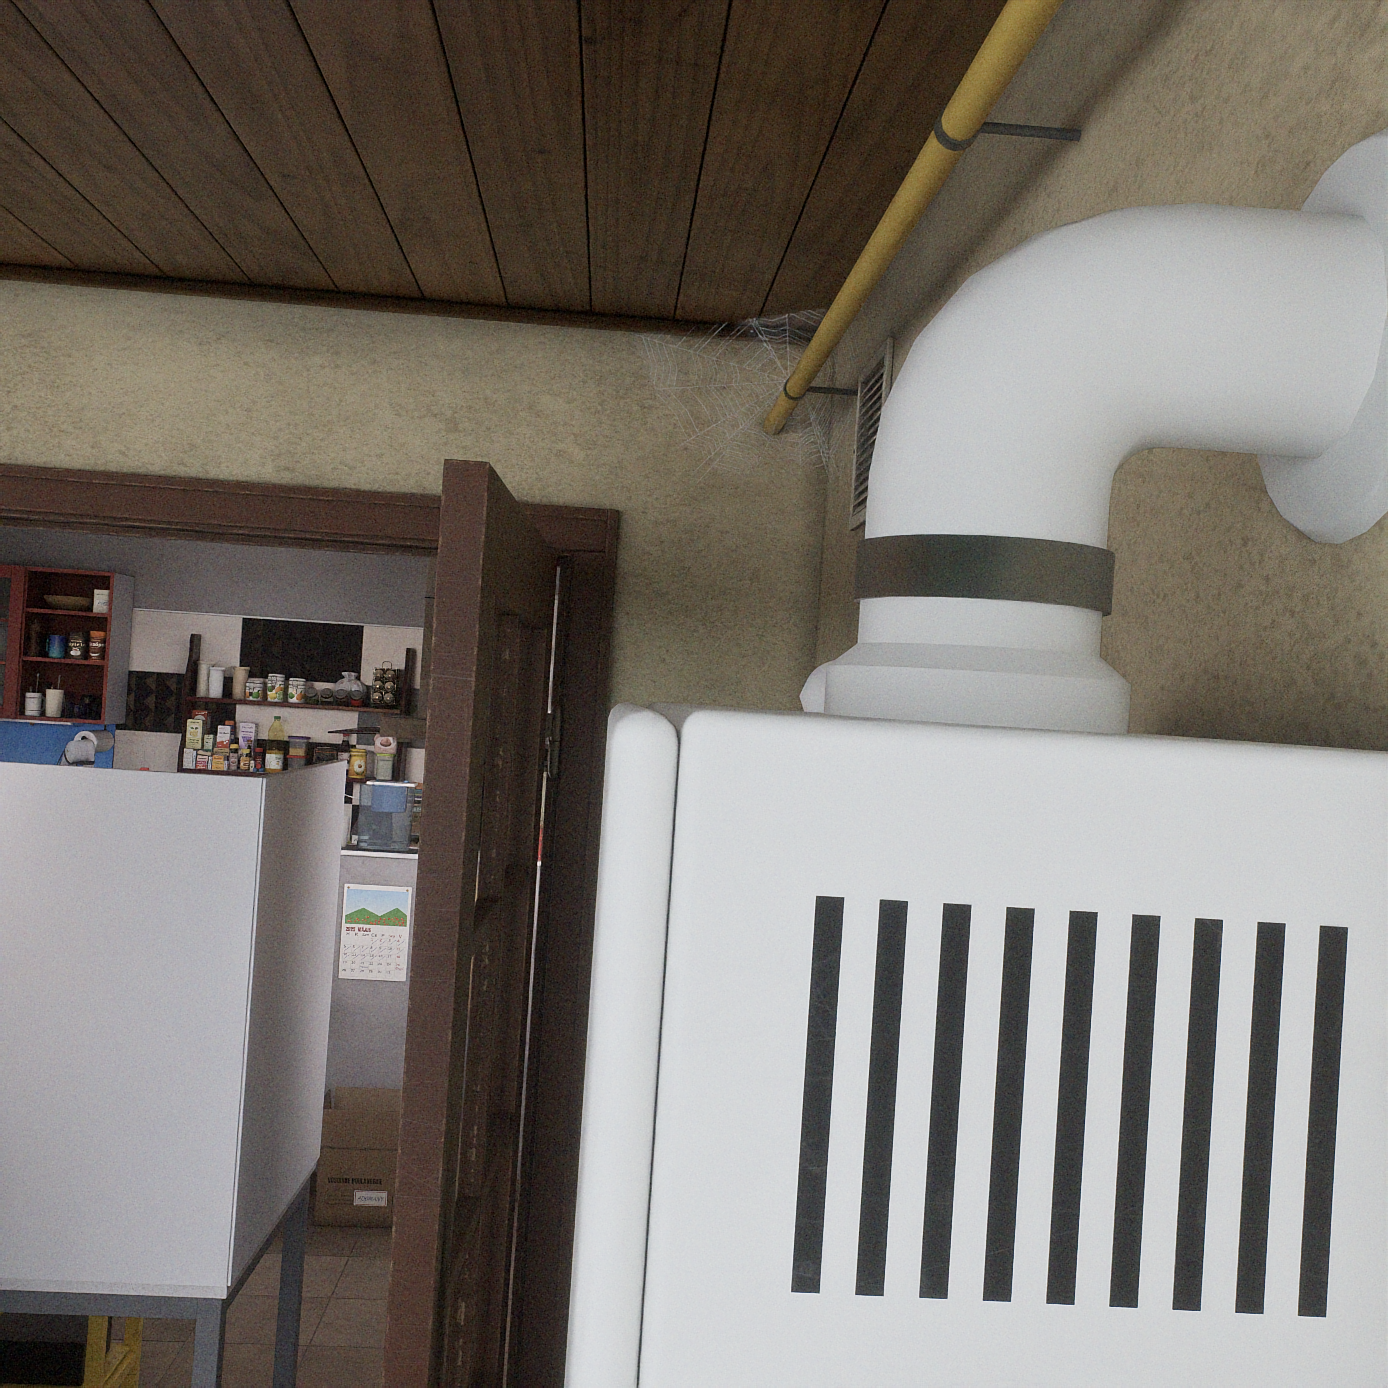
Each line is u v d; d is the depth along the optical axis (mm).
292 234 1909
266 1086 2970
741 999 424
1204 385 599
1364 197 617
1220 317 588
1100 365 586
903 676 581
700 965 423
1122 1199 430
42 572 7351
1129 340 586
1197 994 431
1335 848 435
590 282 2090
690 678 2226
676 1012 424
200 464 2183
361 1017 5518
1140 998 430
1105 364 586
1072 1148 429
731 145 1505
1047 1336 429
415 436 2202
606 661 2201
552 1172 2201
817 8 1201
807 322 2174
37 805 2775
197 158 1651
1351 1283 435
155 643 7592
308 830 3197
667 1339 423
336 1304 4533
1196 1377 432
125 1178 2780
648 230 1795
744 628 2231
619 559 2220
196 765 7415
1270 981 433
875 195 1623
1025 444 581
